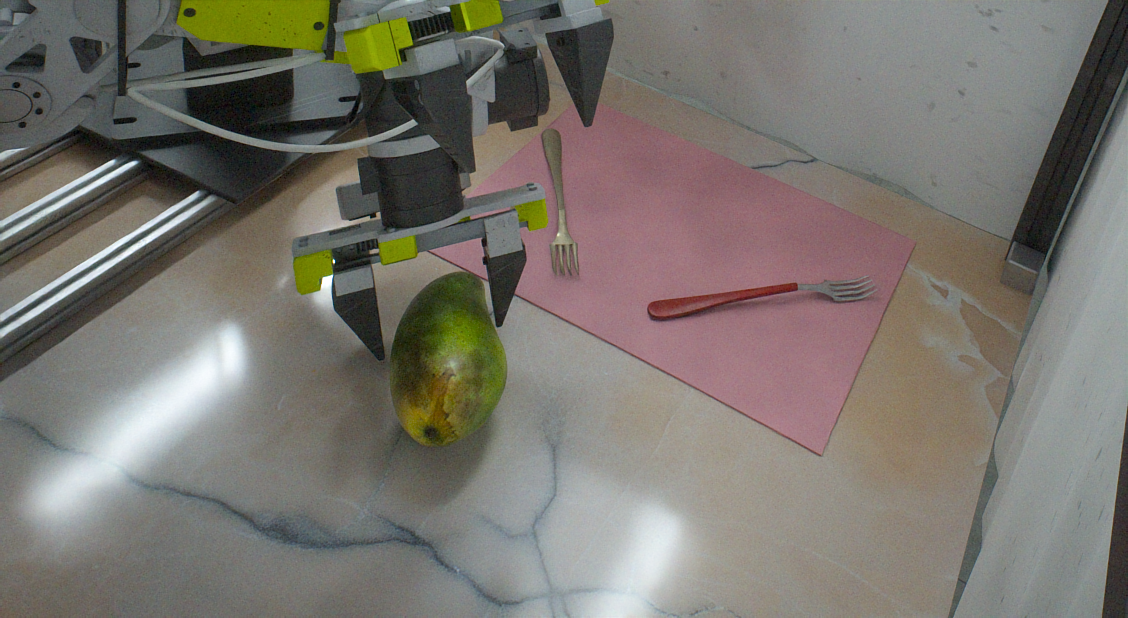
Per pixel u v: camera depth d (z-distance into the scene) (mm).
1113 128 865
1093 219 678
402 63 556
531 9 602
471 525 673
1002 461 763
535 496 694
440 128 554
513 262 753
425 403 678
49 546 634
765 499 718
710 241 915
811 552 693
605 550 672
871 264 924
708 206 954
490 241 736
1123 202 589
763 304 862
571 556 666
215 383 733
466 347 710
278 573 635
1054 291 787
